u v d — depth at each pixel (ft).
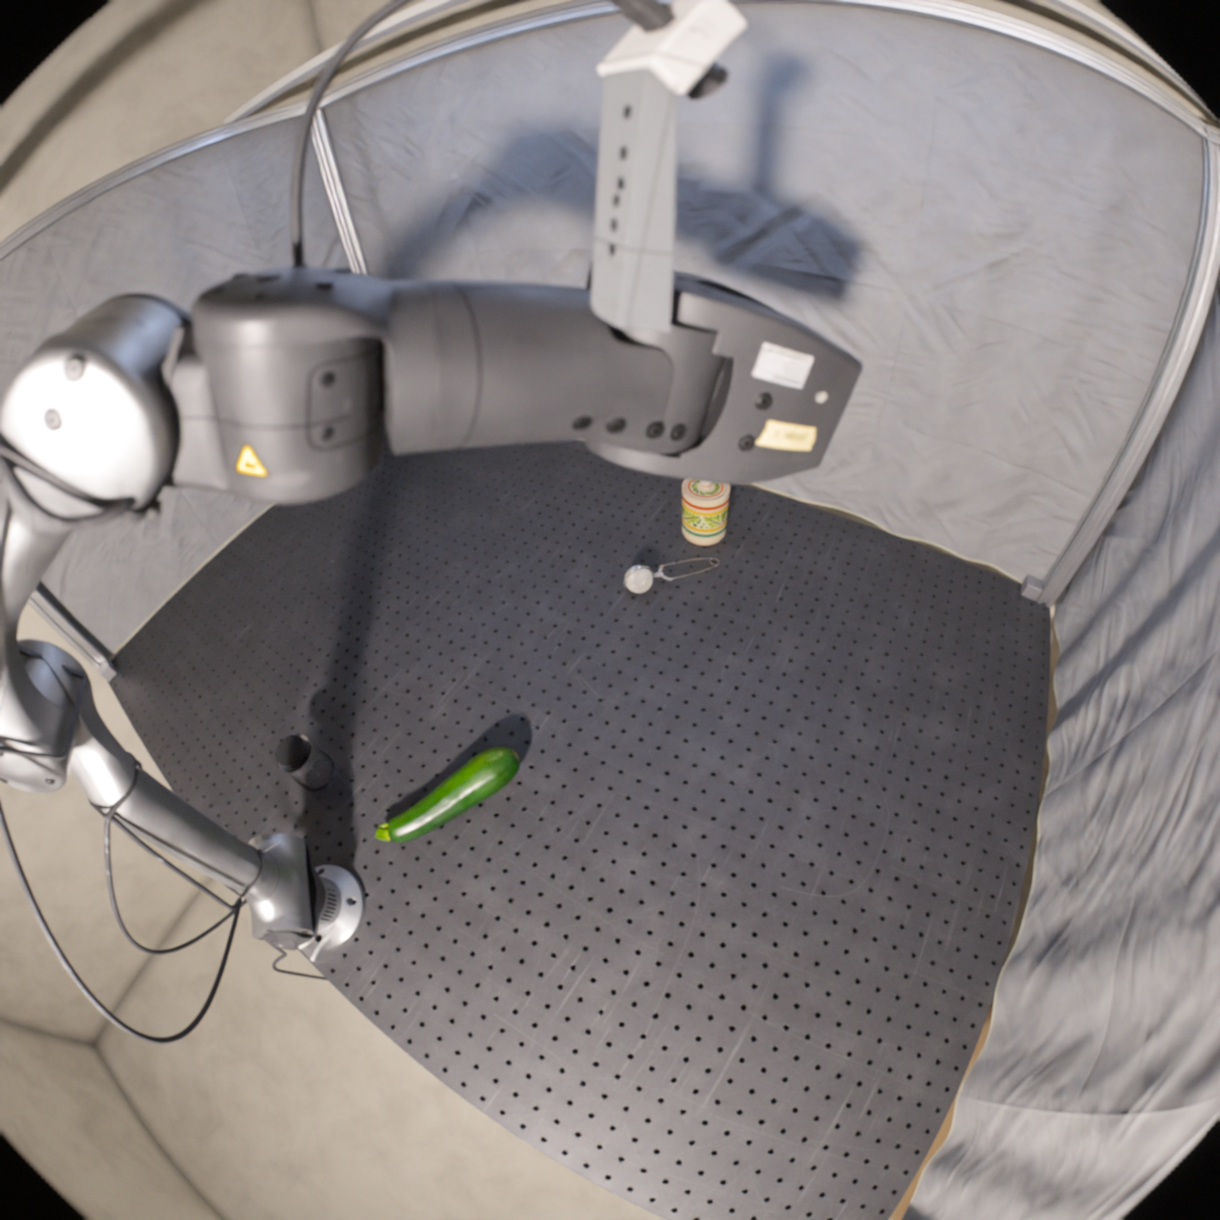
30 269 1.438
